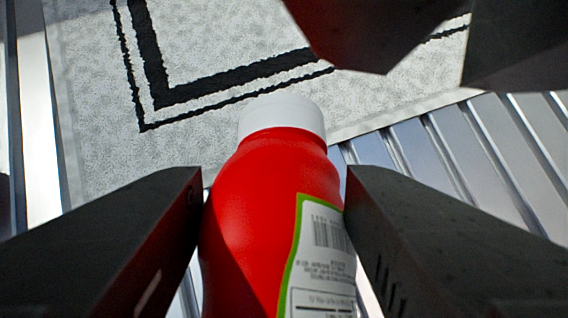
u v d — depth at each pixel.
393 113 0.219
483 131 0.220
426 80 0.228
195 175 0.097
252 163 0.100
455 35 0.240
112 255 0.054
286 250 0.084
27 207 0.204
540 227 0.198
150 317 0.062
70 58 0.236
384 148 0.215
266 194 0.091
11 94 0.234
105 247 0.057
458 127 0.220
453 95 0.224
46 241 0.059
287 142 0.111
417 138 0.217
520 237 0.060
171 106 0.222
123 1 0.254
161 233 0.068
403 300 0.059
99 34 0.243
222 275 0.082
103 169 0.208
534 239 0.059
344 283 0.097
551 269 0.050
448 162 0.218
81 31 0.244
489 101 0.226
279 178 0.097
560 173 0.209
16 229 0.201
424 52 0.236
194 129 0.216
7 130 0.222
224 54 0.236
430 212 0.070
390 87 0.226
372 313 0.182
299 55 0.236
